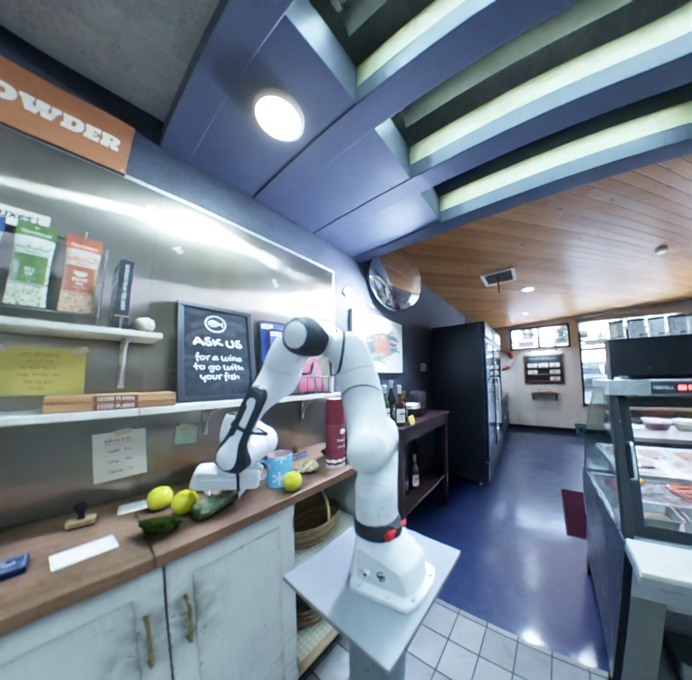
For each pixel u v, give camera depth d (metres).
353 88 0.744
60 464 0.622
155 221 0.847
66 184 0.643
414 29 0.624
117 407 0.628
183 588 0.539
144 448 0.794
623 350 0.950
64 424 0.637
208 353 0.942
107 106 0.711
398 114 1.068
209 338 0.961
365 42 0.787
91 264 0.640
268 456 0.902
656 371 0.881
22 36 0.541
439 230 1.498
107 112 0.713
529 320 5.149
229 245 1.082
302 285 1.431
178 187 0.911
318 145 0.906
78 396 0.568
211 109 0.737
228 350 1.012
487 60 0.790
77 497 0.644
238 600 0.640
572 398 4.870
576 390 4.837
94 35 0.561
